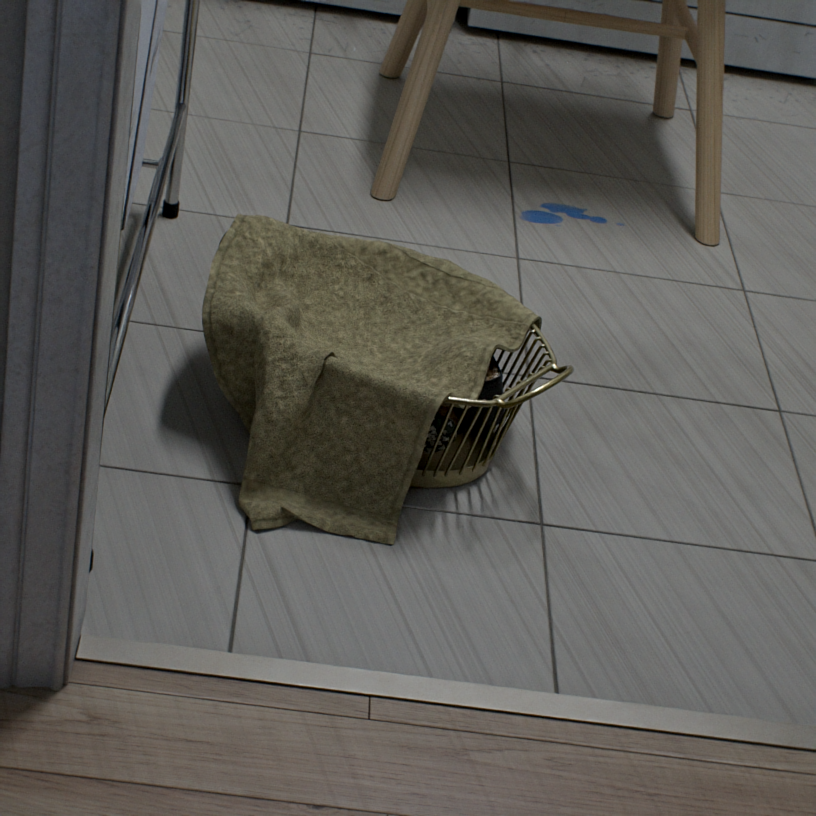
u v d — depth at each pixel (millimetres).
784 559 2259
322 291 2393
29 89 1542
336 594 2069
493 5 3005
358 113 3164
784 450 2469
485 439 2239
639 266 2849
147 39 2247
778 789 1914
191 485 2197
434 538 2184
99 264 1641
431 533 2192
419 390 2139
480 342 2274
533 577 2151
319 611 2039
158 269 2614
